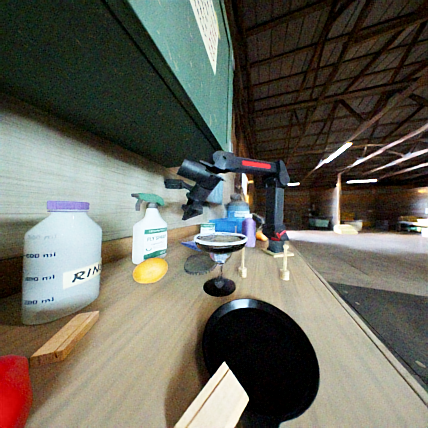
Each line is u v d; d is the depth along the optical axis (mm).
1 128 228
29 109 255
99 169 366
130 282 278
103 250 362
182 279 294
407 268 1927
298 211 9255
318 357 139
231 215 1448
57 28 146
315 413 100
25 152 252
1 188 230
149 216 394
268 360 135
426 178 6530
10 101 236
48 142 278
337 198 5711
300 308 211
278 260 420
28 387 86
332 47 2311
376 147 5237
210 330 166
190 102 245
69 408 101
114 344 150
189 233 787
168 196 634
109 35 151
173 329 170
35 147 263
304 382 118
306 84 3195
